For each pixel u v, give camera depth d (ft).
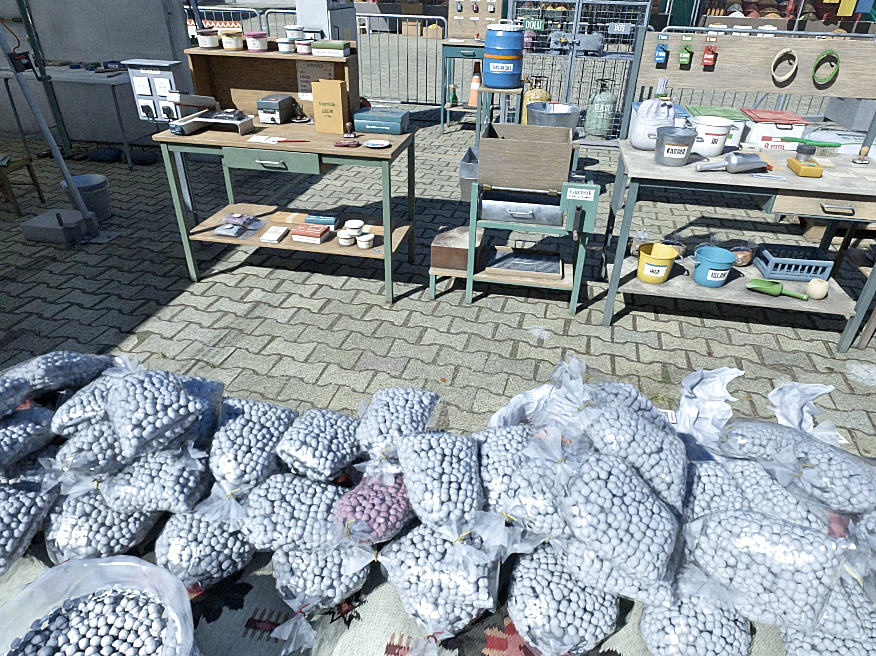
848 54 8.614
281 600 2.666
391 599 2.685
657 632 2.393
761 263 9.827
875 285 8.468
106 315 9.472
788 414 4.353
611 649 2.512
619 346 9.074
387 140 9.284
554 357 8.773
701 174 8.116
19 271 10.721
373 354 8.705
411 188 10.711
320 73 10.061
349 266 11.297
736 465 2.759
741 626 2.413
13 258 11.183
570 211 8.823
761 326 9.722
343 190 15.182
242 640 2.502
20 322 9.218
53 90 17.790
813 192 7.985
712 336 9.404
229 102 10.619
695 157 8.895
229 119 9.241
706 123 8.720
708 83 9.132
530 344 9.074
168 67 9.558
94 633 2.101
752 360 8.845
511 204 9.174
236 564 2.691
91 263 11.092
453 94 20.552
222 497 2.820
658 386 8.211
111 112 17.870
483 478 2.587
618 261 8.971
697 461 4.266
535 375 8.372
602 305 10.200
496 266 10.112
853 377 8.527
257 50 9.600
